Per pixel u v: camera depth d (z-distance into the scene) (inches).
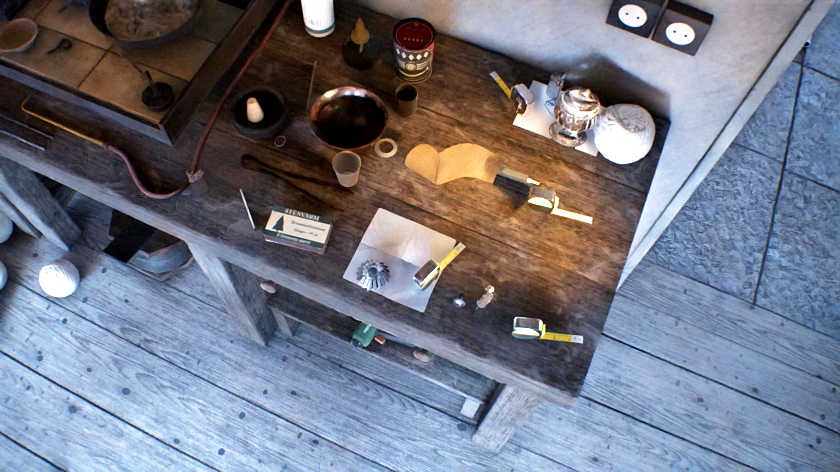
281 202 51.24
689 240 88.31
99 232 86.66
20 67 54.39
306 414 77.49
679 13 45.33
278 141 53.54
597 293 48.69
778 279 86.22
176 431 76.19
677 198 63.43
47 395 77.39
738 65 48.07
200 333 81.25
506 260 49.62
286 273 48.91
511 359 46.45
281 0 60.04
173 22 53.35
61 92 53.53
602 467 75.64
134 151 52.89
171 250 81.33
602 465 75.73
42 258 84.86
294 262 49.14
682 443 76.92
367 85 56.16
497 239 50.34
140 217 52.58
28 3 57.00
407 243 49.85
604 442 76.86
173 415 76.96
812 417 78.39
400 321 47.48
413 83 56.25
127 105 52.31
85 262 84.79
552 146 53.99
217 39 55.37
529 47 56.05
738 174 92.99
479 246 50.05
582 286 48.90
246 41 57.38
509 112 55.31
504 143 53.97
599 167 53.26
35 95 55.12
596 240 50.54
